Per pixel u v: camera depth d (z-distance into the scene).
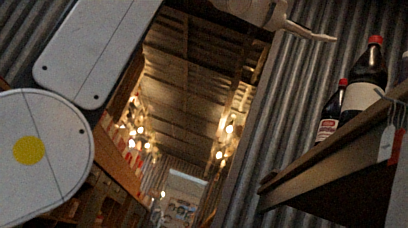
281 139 1.641
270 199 1.175
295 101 1.717
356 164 0.580
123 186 4.101
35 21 1.813
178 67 3.839
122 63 0.466
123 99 3.064
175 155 7.962
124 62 0.468
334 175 0.663
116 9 0.475
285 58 1.782
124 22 0.477
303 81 1.753
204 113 4.823
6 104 0.360
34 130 0.368
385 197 0.876
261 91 1.714
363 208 1.039
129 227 5.887
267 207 1.178
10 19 1.794
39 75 0.417
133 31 0.481
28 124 0.366
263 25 1.039
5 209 0.344
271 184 1.171
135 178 4.670
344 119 0.746
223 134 5.307
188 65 3.704
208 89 4.054
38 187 0.360
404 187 0.342
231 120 4.660
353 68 0.796
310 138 1.637
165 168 7.882
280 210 1.530
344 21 1.885
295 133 1.641
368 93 0.746
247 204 1.535
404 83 0.475
